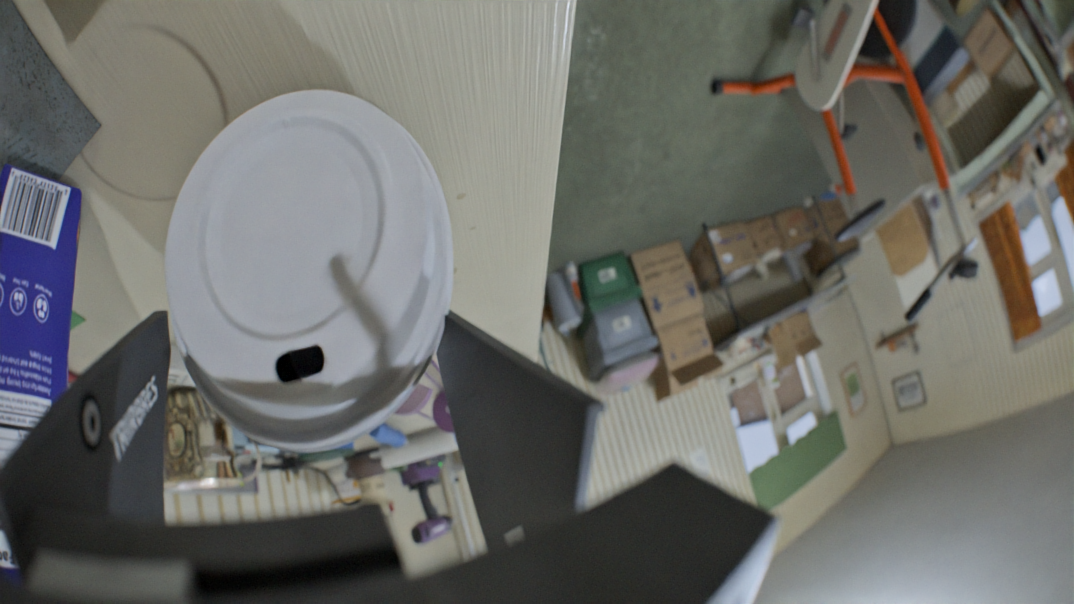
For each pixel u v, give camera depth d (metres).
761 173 2.122
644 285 2.529
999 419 1.389
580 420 0.062
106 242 0.082
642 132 1.486
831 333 3.090
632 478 2.649
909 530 1.481
